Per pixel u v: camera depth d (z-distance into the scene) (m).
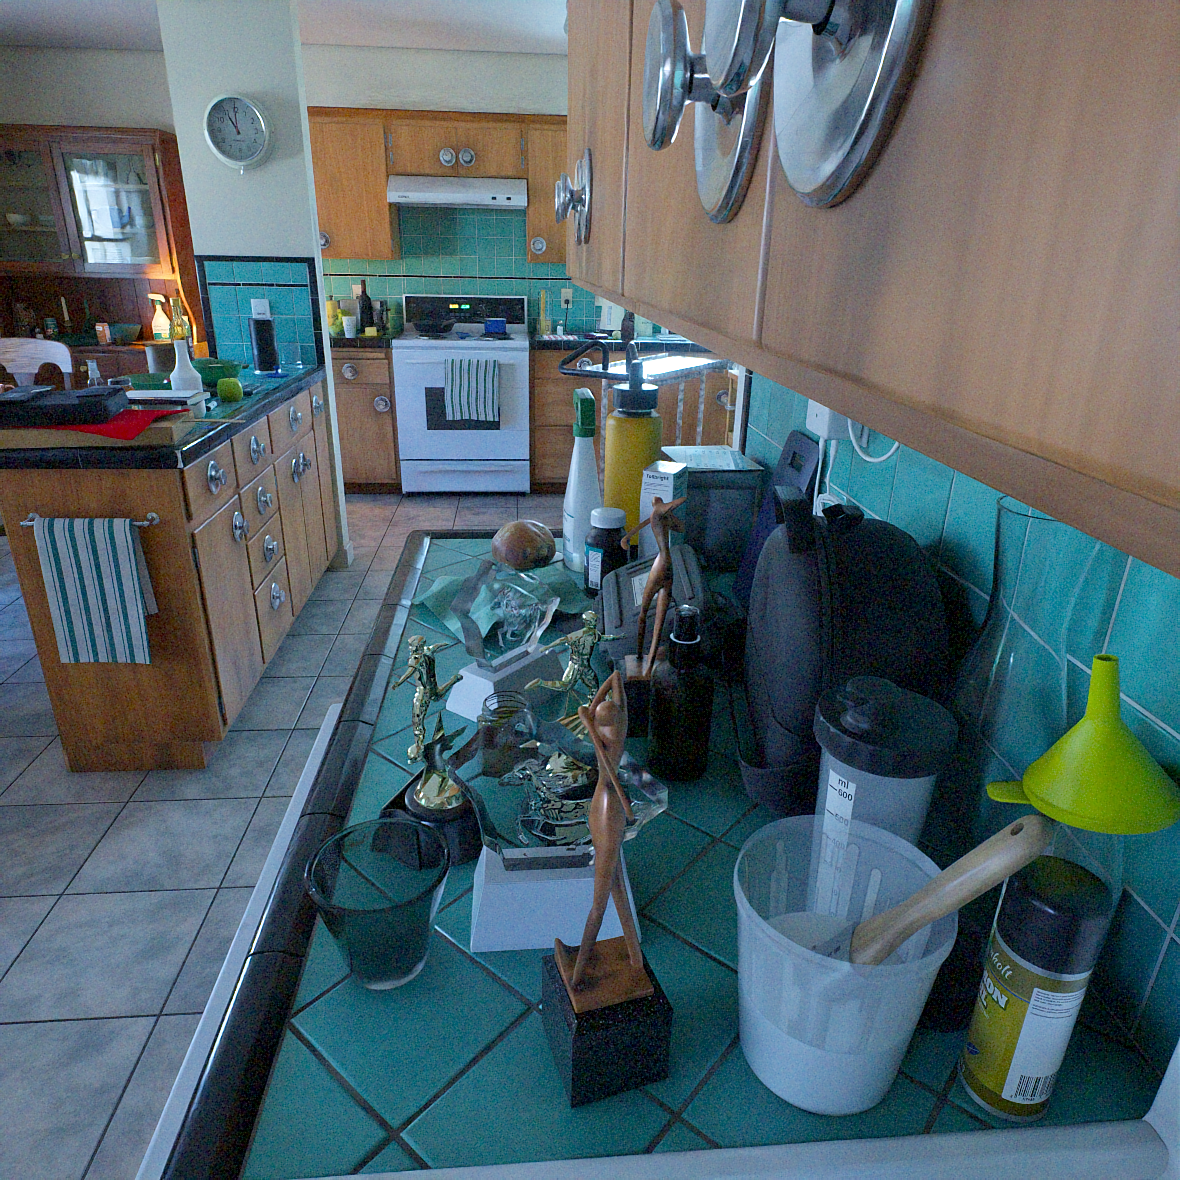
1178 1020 0.479
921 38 0.152
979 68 0.135
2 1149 1.343
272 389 2.830
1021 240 0.124
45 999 1.612
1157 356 0.098
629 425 1.247
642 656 0.851
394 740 0.820
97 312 4.980
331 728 0.950
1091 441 0.110
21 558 2.064
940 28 0.147
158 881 1.918
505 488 4.948
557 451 4.938
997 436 0.132
